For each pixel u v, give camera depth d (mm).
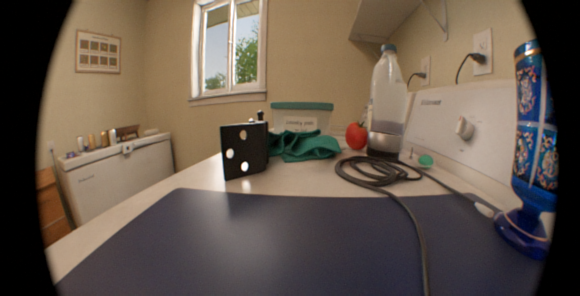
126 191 947
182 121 1464
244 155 201
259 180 198
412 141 409
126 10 940
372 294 64
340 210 135
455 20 310
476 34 239
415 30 568
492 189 140
